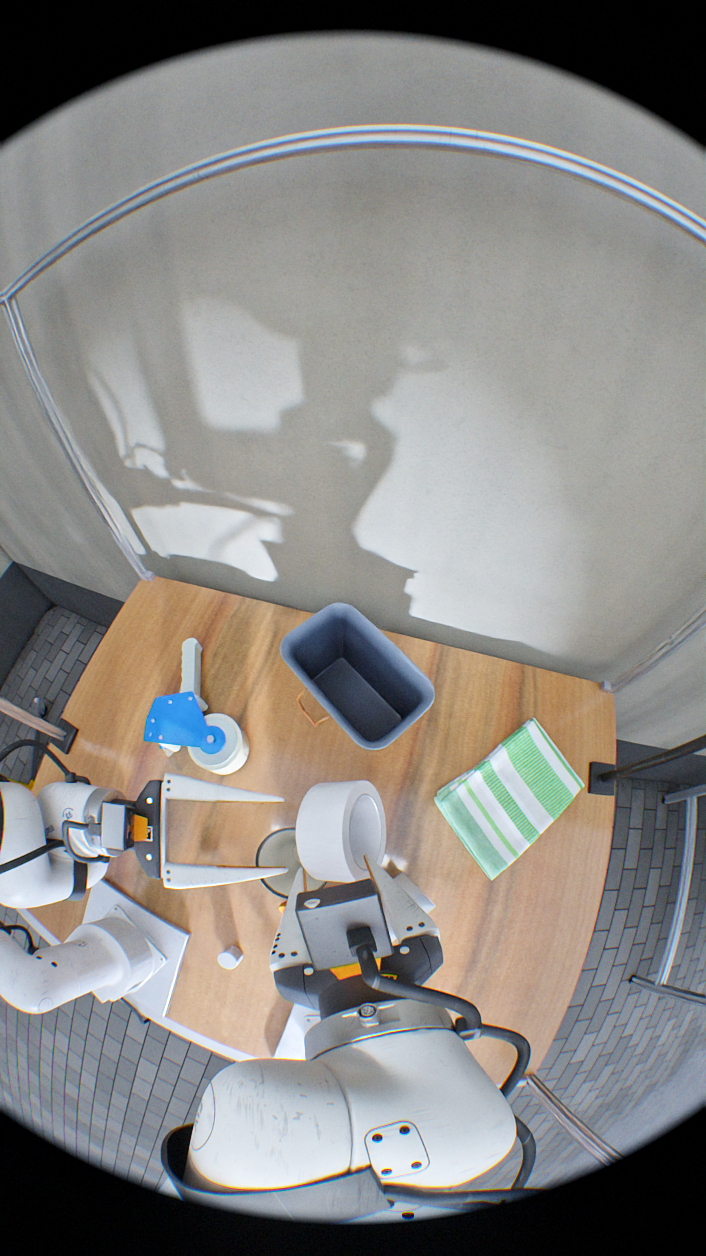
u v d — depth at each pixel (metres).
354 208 0.149
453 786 0.482
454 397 0.308
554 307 0.184
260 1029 0.262
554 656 0.631
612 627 0.502
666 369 0.172
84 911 0.339
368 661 0.535
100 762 0.499
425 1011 0.085
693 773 0.940
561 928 0.341
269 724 0.554
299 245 0.193
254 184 0.124
